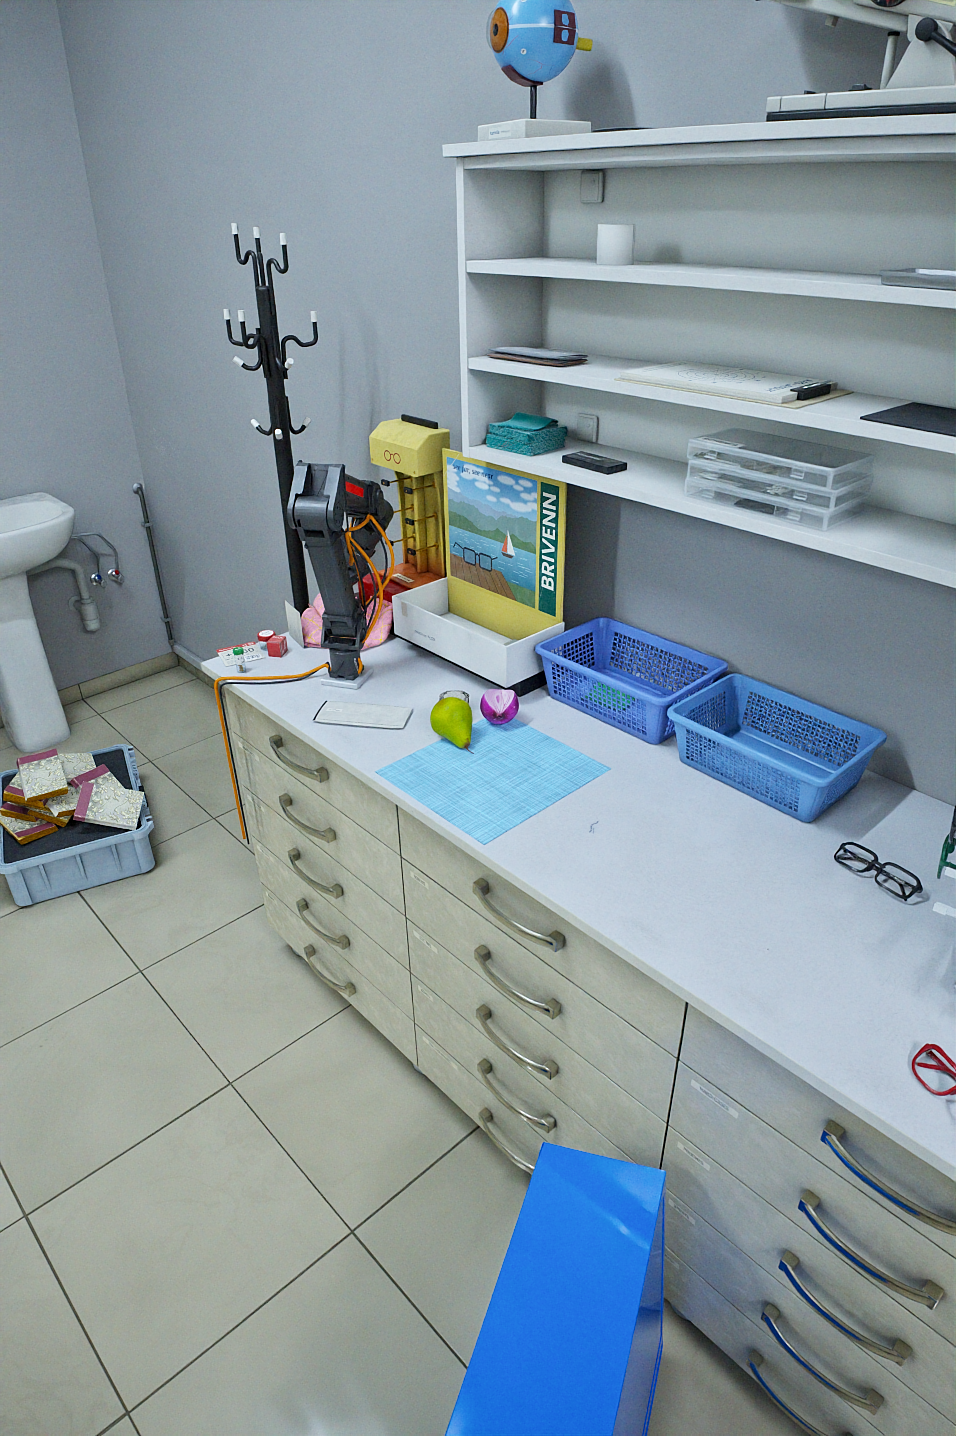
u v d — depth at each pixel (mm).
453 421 1948
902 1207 927
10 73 2559
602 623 1785
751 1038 1027
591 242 1516
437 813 1398
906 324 1194
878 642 1402
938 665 1342
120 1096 1907
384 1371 1440
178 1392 1409
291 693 1746
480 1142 1812
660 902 1218
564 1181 1216
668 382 1295
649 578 1702
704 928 1173
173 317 2712
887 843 1322
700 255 1379
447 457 1789
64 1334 1483
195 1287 1558
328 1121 1856
